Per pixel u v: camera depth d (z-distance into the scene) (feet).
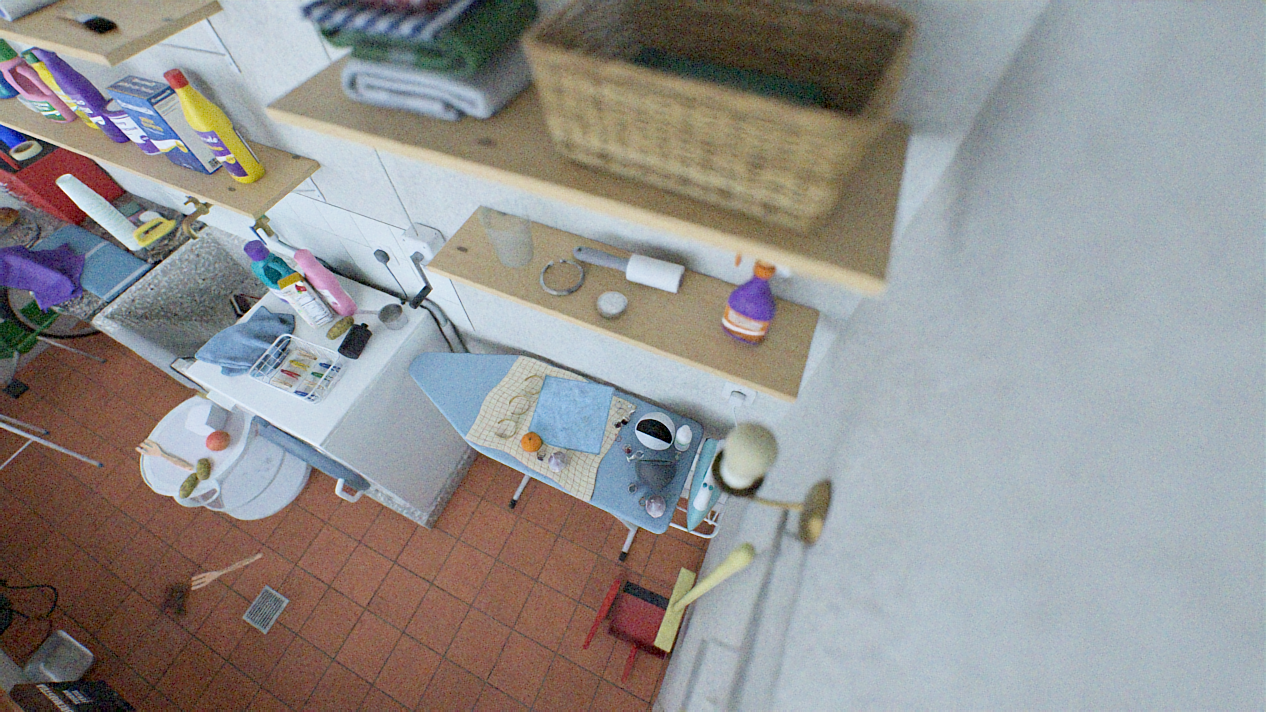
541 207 3.234
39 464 7.532
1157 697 0.472
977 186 1.500
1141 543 0.553
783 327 2.822
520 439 4.609
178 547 6.785
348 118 1.960
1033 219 1.081
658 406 4.941
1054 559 0.677
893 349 1.784
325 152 3.816
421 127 1.905
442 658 5.995
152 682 5.851
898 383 1.601
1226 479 0.484
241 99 3.719
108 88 3.439
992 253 1.235
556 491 7.175
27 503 7.169
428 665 5.949
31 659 5.854
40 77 3.990
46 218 6.627
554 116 1.595
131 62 3.980
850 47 1.627
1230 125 0.625
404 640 6.108
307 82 2.143
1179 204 0.671
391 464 5.537
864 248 1.479
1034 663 0.642
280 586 6.489
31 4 2.893
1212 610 0.452
